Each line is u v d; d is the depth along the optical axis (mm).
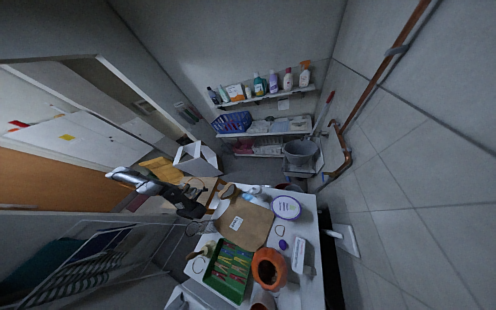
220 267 449
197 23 912
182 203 471
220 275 439
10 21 618
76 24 798
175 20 924
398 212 244
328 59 931
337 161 592
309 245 437
